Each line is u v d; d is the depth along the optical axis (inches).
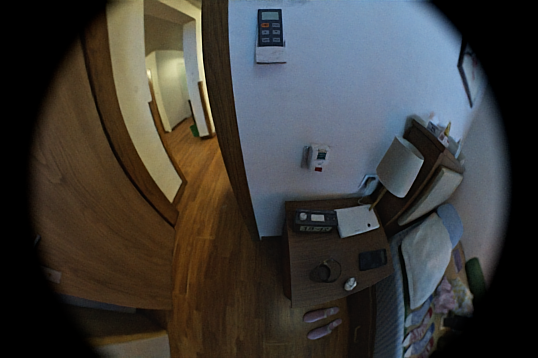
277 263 32.52
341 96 10.13
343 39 5.02
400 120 10.11
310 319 18.74
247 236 38.43
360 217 17.80
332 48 6.26
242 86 9.98
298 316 20.88
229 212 44.38
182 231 38.42
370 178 17.76
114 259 8.32
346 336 11.87
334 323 16.59
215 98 10.22
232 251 34.98
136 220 19.77
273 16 3.78
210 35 4.97
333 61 7.39
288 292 16.85
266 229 31.94
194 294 24.05
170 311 17.00
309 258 15.25
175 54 65.25
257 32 5.57
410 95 6.58
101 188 9.25
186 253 33.10
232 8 2.85
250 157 16.27
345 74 8.18
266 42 6.09
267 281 28.93
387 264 11.85
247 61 8.06
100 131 7.22
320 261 14.78
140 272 14.57
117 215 13.37
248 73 9.01
